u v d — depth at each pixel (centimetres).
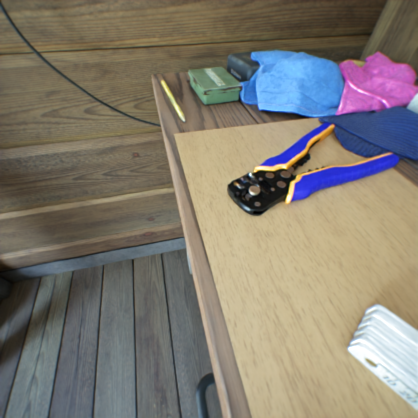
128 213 90.4
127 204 86.4
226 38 53.3
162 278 110.2
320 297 16.5
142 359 87.8
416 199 23.4
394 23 53.5
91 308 100.5
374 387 13.1
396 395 12.8
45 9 42.5
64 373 84.7
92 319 97.4
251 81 40.9
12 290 105.7
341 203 23.0
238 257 18.7
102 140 65.4
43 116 56.2
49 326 95.5
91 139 64.6
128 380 83.4
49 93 52.8
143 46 51.1
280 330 15.0
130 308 100.6
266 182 23.5
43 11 42.6
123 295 104.5
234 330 15.0
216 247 19.4
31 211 78.8
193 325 96.1
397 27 53.1
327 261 18.5
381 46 57.3
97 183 75.8
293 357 14.0
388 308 16.0
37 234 87.4
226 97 38.7
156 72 54.7
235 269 18.0
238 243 19.6
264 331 15.0
